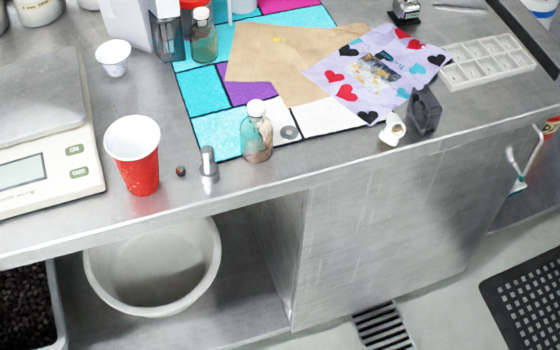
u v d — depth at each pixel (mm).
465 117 957
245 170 881
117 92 977
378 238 1213
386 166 996
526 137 1103
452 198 1192
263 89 978
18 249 787
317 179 897
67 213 827
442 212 1229
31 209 816
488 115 962
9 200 802
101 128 928
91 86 987
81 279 1523
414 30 1093
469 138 961
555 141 1857
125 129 807
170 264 1556
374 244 1230
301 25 1085
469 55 1037
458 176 1123
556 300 1673
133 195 850
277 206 1238
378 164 924
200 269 1549
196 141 910
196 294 1365
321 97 968
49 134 850
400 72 1014
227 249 1594
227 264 1566
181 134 921
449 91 993
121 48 995
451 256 1469
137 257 1566
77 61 919
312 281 1270
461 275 1748
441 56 1018
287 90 972
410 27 1099
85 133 853
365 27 1088
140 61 1025
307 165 888
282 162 891
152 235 1609
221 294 1512
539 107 980
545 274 1732
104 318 1456
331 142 916
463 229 1352
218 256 1428
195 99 963
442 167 1070
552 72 1078
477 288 1719
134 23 972
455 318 1659
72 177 825
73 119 839
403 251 1319
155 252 1577
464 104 975
